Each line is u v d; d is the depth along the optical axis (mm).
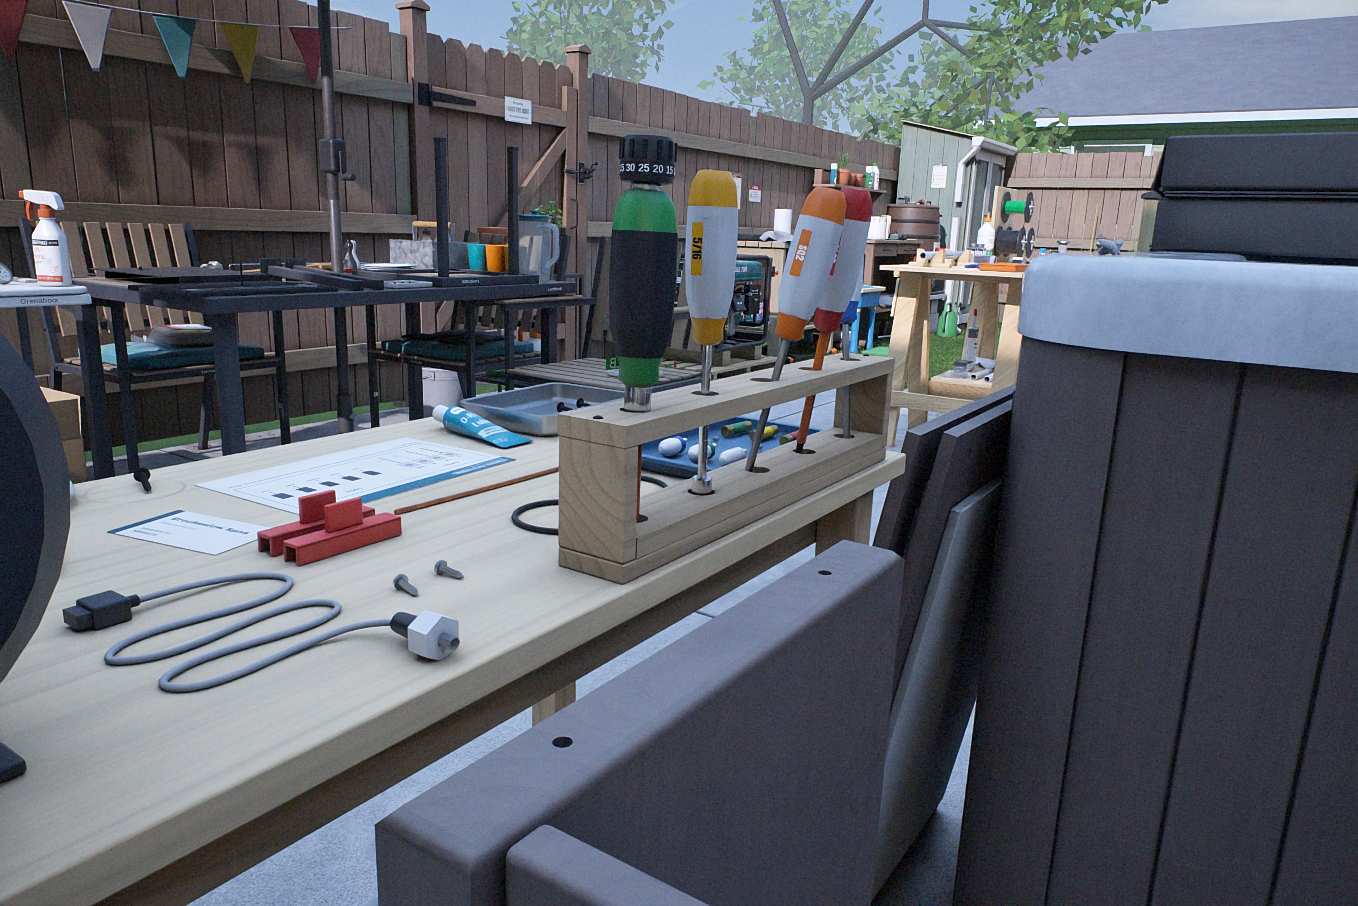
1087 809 927
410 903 241
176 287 2440
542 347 3467
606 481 505
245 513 612
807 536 835
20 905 271
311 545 527
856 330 7363
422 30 4365
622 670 2001
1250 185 1636
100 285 2607
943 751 1332
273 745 347
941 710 1207
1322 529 774
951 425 945
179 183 3598
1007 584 961
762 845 369
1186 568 838
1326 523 772
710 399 576
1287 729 815
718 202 554
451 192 4711
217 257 3769
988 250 4916
